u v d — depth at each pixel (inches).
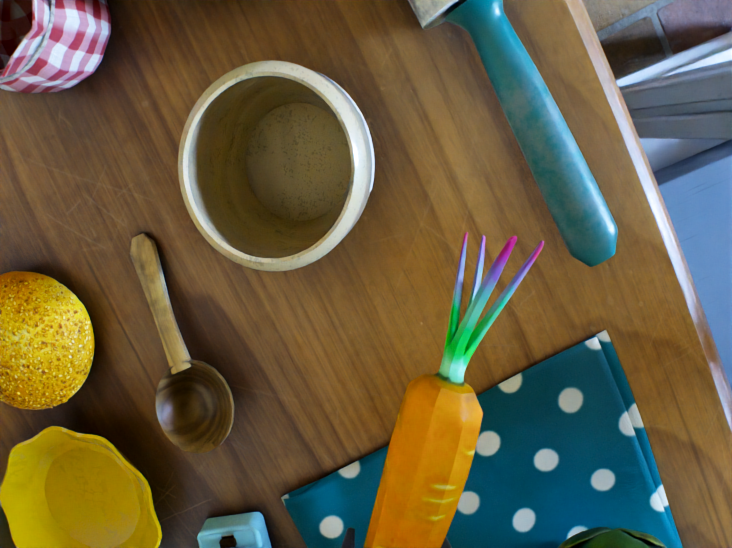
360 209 10.18
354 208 9.86
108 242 13.25
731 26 38.73
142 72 12.52
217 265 13.18
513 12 11.82
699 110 16.48
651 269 12.57
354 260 12.96
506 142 12.31
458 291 8.87
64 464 14.15
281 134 12.34
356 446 13.74
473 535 13.89
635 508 13.49
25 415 14.20
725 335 32.77
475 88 12.15
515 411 13.24
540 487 13.56
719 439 13.16
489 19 10.62
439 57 12.09
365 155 9.78
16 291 12.51
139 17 12.31
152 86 12.56
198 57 12.39
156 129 12.72
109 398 13.94
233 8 12.16
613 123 12.08
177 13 12.25
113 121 12.75
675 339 12.81
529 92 10.83
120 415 14.01
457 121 12.29
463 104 12.22
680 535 13.65
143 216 13.09
